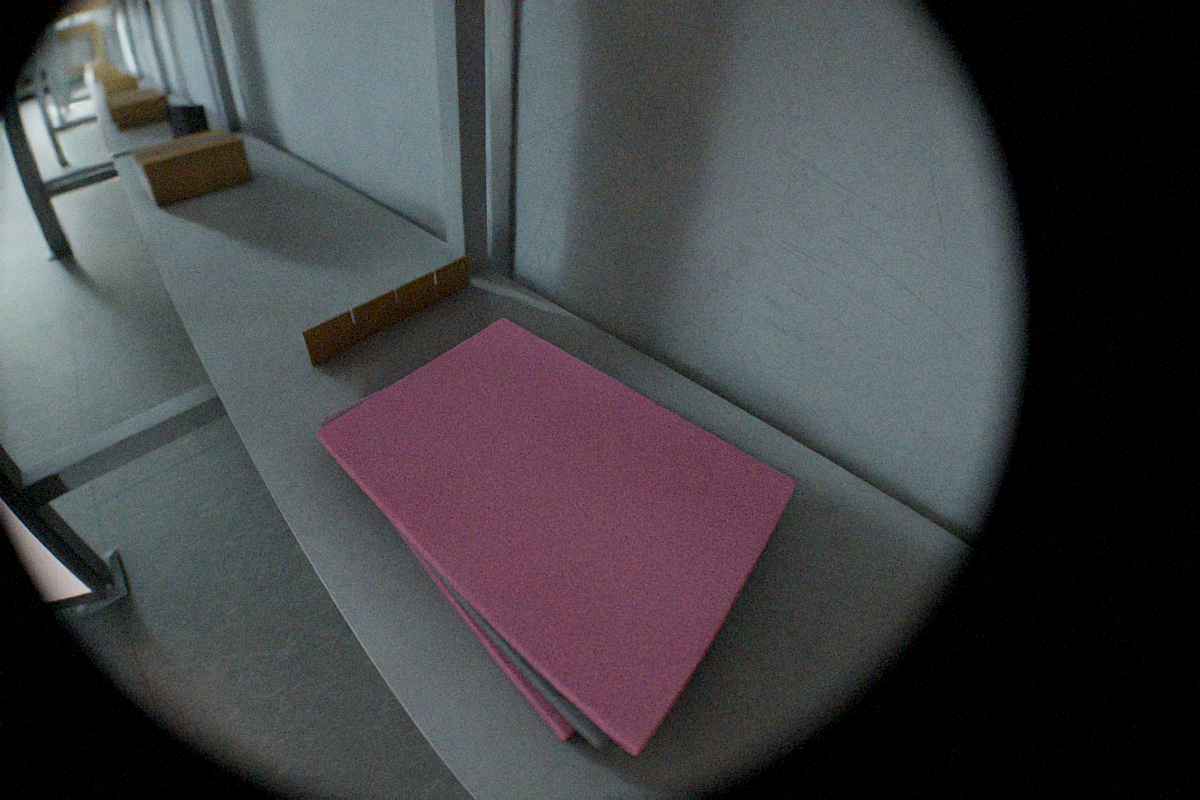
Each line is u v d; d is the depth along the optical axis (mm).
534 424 370
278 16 959
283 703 390
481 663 261
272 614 460
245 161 935
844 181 328
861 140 308
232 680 402
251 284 615
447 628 278
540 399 393
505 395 397
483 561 280
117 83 2304
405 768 351
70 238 1230
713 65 367
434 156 724
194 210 836
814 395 412
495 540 291
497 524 301
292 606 469
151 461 617
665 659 231
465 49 477
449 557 282
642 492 319
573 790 205
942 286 300
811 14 297
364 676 416
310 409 431
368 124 841
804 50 311
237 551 517
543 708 232
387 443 355
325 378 466
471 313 559
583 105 482
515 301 580
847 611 272
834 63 300
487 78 570
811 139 334
